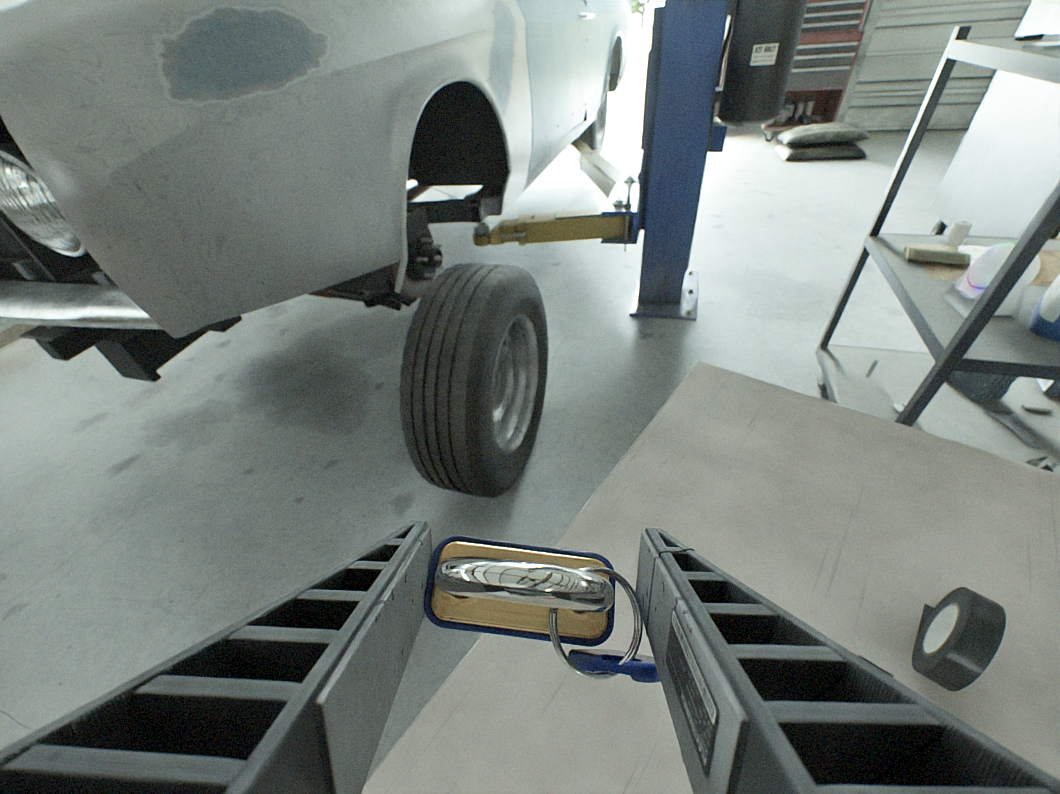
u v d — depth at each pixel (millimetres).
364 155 849
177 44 548
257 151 646
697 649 64
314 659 61
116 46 498
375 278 1035
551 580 65
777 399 439
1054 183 1545
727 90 1443
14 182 582
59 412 1940
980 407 1252
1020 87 1768
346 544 1288
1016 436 1163
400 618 80
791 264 2337
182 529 1384
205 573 1257
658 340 1919
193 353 2220
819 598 293
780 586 301
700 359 1791
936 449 375
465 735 254
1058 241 1138
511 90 1470
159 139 525
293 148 702
